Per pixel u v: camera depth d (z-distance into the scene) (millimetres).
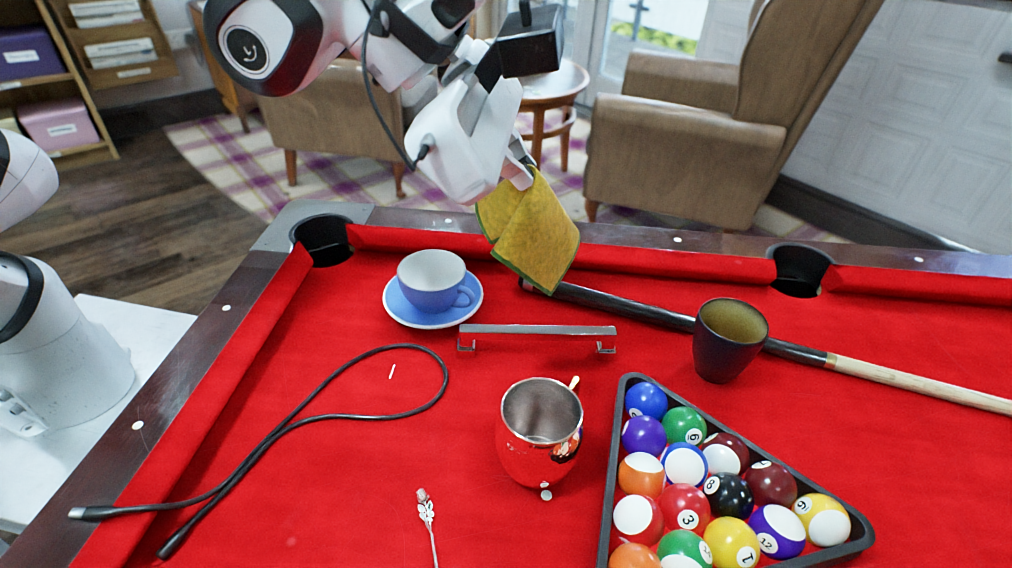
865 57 2026
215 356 675
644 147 1909
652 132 1844
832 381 705
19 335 687
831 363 707
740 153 1782
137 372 861
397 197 2519
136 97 3013
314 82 2174
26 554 488
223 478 588
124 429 590
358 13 399
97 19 2673
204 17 416
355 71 2106
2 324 669
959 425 654
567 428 608
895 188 2115
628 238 887
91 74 2723
